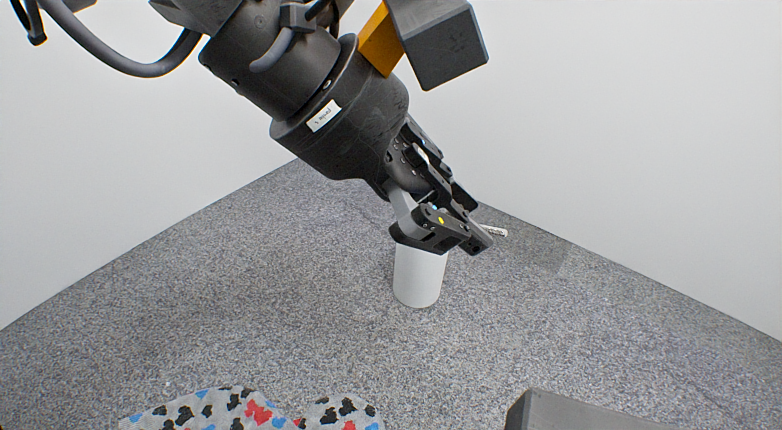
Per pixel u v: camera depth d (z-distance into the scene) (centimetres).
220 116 62.8
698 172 48.9
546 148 61.0
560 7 49.6
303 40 18.1
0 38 33.2
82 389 40.6
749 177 45.0
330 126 19.3
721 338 51.5
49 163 43.8
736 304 53.4
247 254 59.7
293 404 42.3
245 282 55.4
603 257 64.0
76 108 44.1
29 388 39.2
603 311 55.0
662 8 42.5
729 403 43.4
